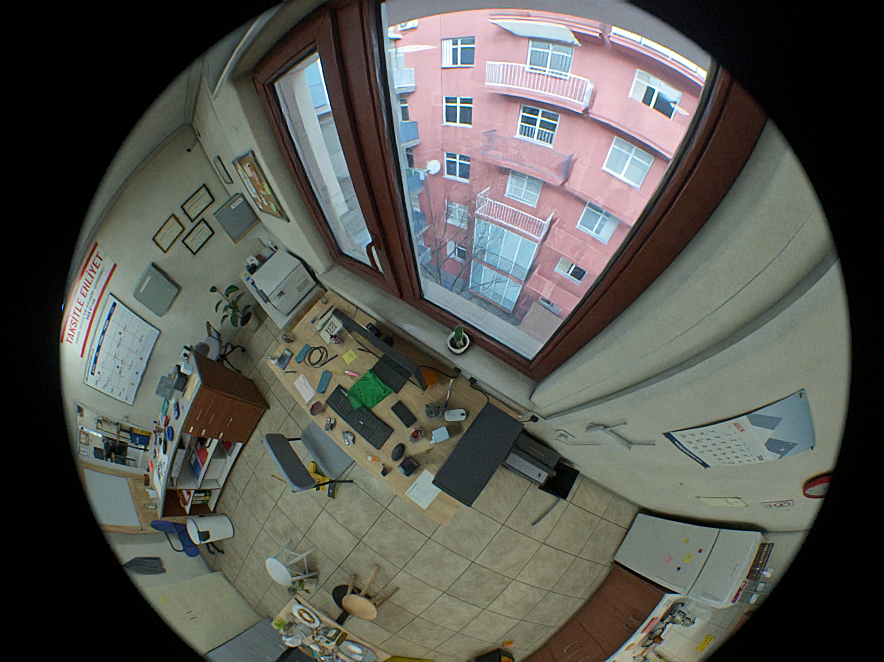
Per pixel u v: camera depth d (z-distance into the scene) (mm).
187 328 1408
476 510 1575
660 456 572
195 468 1094
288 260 1287
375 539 1442
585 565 1279
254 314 2314
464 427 1146
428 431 1136
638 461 729
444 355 1019
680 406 355
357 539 1427
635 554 1040
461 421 1158
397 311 1108
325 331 1332
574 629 787
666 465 585
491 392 1187
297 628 437
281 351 1303
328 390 1209
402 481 1032
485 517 1549
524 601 1165
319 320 1394
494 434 794
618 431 652
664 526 988
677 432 414
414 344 1326
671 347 287
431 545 1444
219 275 1594
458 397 1207
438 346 1036
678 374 285
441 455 1089
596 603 924
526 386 965
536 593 1197
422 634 982
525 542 1442
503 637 951
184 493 887
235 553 1071
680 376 284
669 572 579
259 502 1441
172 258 882
